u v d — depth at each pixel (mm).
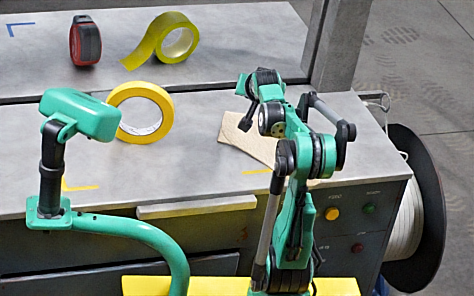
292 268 1585
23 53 2079
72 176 1812
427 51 3950
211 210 1832
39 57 2075
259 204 1900
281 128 1670
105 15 2231
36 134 1887
